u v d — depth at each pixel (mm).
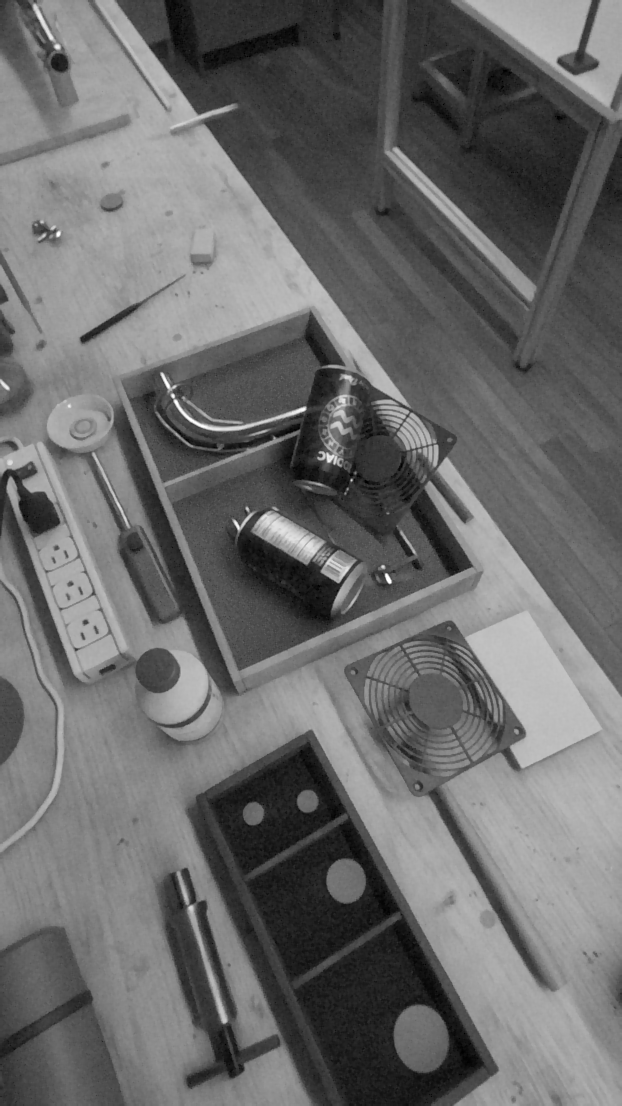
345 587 562
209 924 490
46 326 814
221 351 741
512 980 479
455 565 628
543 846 519
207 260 850
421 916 500
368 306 2000
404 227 2162
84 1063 425
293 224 2194
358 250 2121
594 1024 465
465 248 1829
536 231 2124
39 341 803
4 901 518
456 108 2270
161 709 481
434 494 626
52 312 825
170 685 461
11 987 436
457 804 522
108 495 693
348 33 2749
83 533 660
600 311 1948
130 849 531
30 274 860
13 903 517
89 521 678
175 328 802
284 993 457
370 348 1921
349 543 645
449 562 630
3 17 1154
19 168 970
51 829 541
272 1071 460
